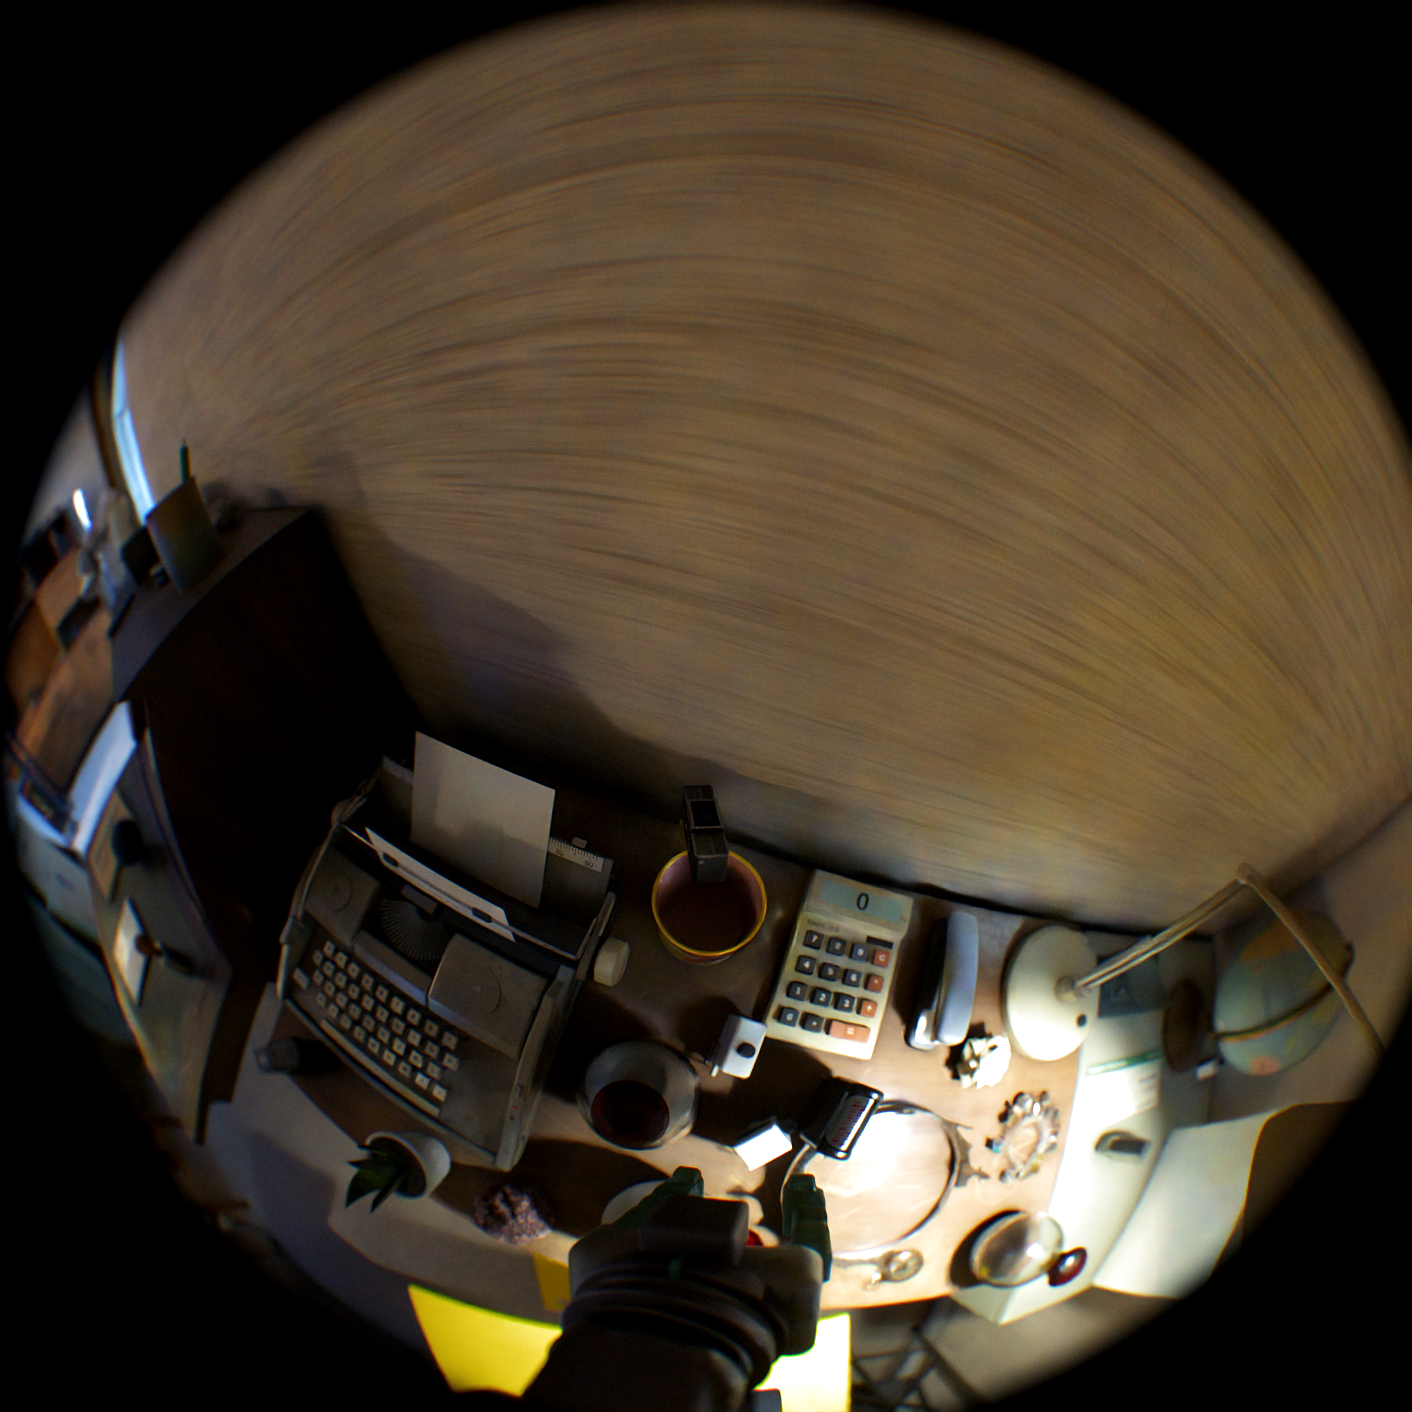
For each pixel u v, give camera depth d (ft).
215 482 0.790
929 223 0.223
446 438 0.620
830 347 0.407
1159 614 0.481
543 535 0.769
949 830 1.133
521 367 0.497
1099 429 0.342
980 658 0.700
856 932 1.210
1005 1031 1.032
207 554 0.514
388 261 0.276
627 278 0.368
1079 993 0.964
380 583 1.033
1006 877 1.259
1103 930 1.452
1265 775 0.534
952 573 0.604
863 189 0.208
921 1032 1.024
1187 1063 0.746
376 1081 0.597
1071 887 1.207
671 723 1.121
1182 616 0.457
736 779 1.234
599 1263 0.166
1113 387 0.287
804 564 0.680
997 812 1.009
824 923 1.222
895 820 1.168
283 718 0.896
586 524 0.728
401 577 0.984
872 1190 0.681
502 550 0.824
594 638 0.960
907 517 0.563
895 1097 0.902
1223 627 0.417
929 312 0.327
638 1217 0.314
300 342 0.371
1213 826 0.741
